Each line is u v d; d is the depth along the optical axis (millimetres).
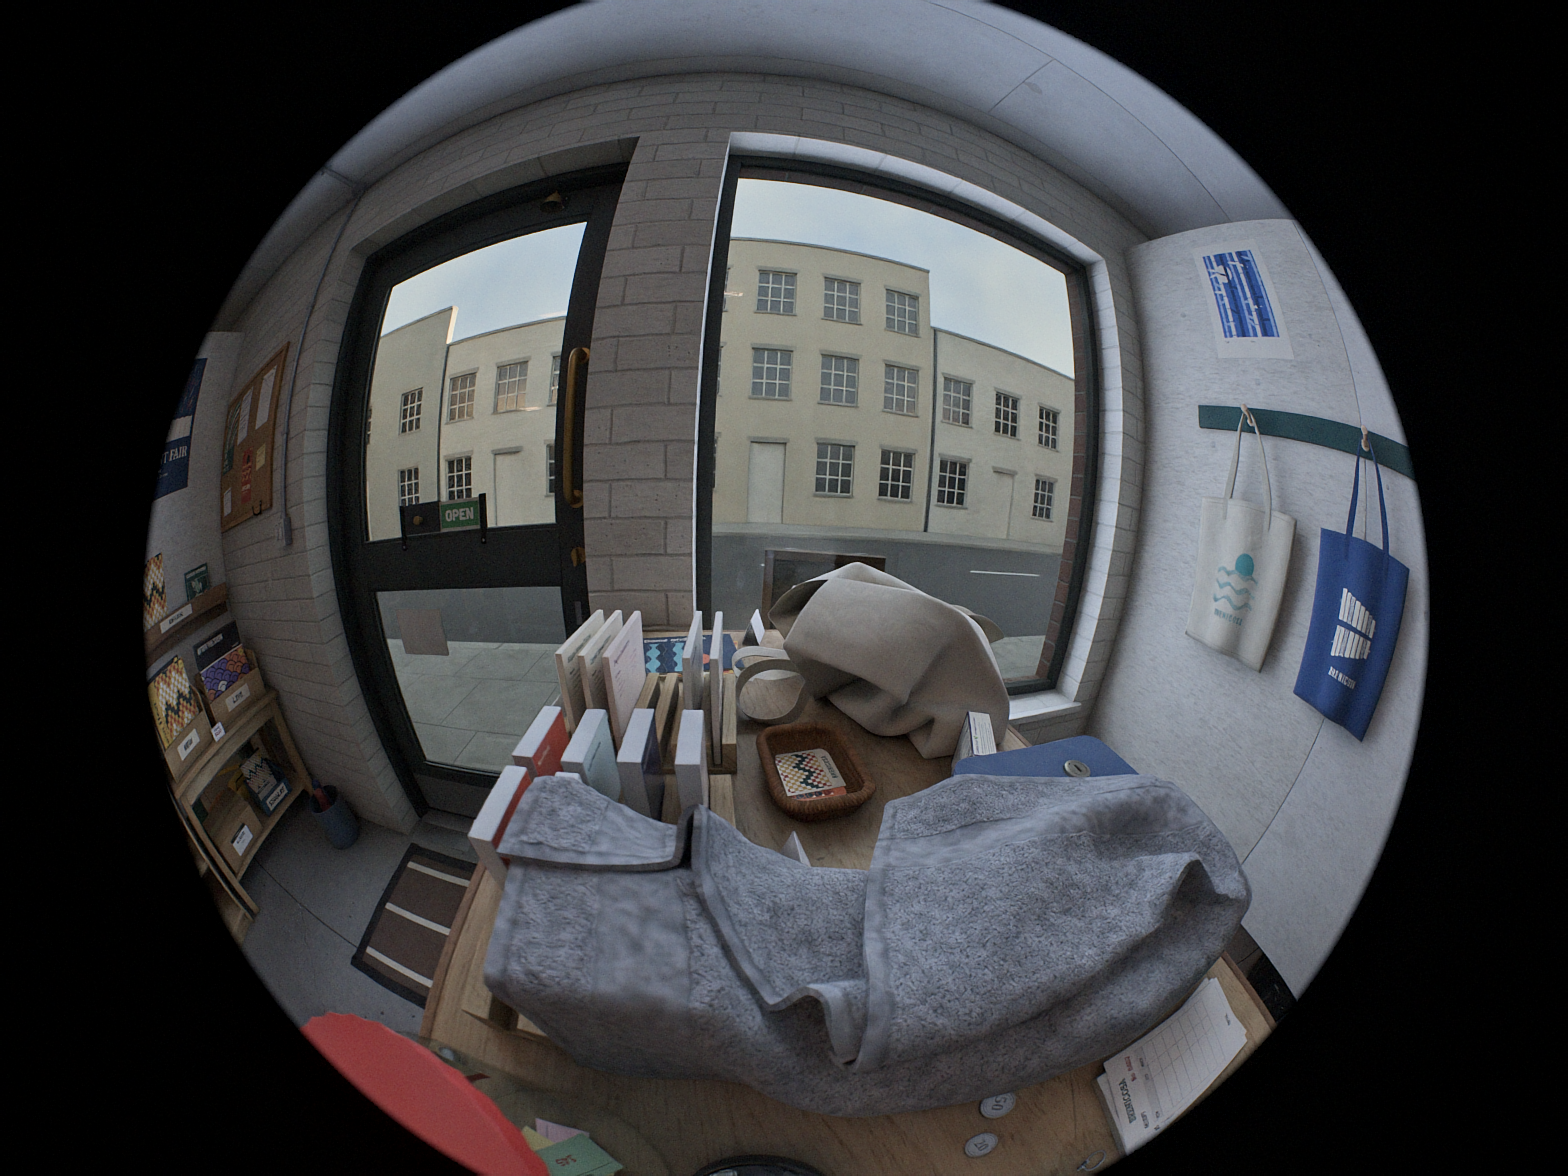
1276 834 303
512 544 863
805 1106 74
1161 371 709
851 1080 85
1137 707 949
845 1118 84
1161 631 872
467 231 507
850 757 389
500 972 82
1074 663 1121
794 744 437
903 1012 97
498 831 163
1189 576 760
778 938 148
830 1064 93
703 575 902
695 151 465
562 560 900
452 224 464
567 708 367
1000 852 180
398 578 812
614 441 689
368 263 368
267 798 413
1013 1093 73
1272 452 391
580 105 296
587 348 747
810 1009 118
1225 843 114
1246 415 425
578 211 587
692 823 185
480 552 851
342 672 729
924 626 418
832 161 570
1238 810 472
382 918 517
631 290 589
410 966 429
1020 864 165
